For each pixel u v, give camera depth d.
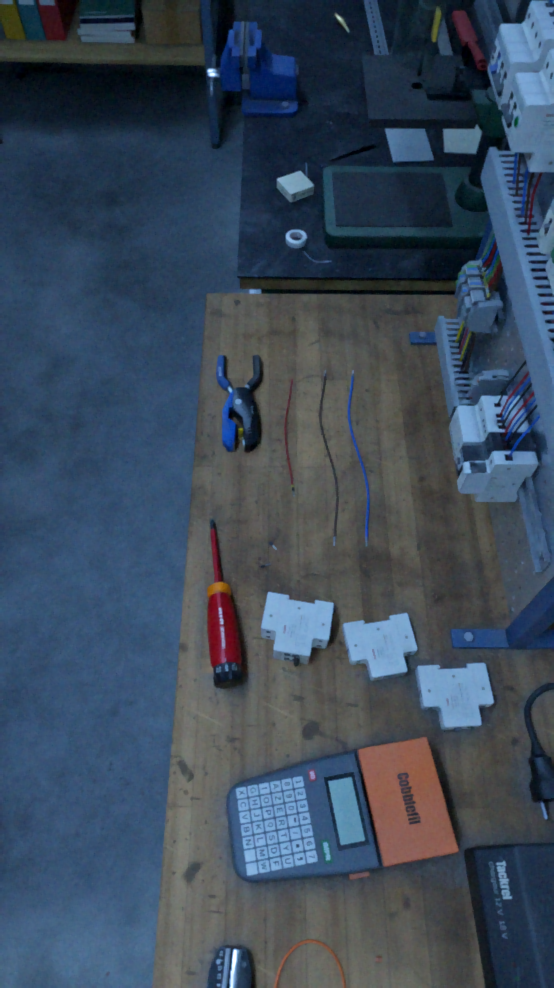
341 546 0.924
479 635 0.855
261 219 1.357
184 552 1.910
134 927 1.451
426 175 1.381
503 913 0.662
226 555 0.915
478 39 1.730
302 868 0.685
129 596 1.839
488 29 1.699
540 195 0.759
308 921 0.700
